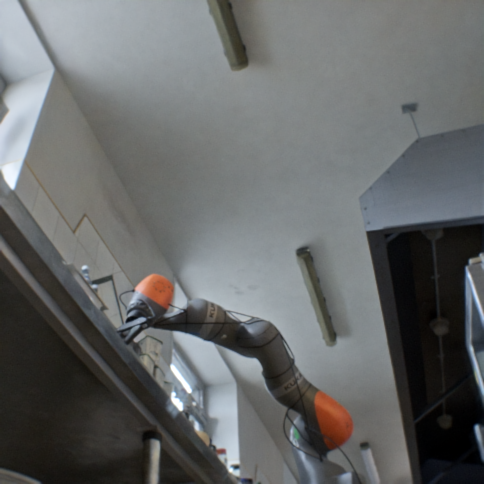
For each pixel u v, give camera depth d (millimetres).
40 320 1327
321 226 4326
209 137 3728
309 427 2189
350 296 4925
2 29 3089
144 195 4054
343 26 3212
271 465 6471
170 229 4296
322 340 5370
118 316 3447
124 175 3922
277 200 4130
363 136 3759
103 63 3323
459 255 3546
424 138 3041
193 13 3131
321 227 4334
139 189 4014
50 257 1214
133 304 2030
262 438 6336
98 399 1589
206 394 5752
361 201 2880
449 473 5470
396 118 3665
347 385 5971
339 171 3961
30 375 1496
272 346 2150
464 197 2724
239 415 5623
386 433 6831
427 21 3194
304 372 5754
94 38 3208
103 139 3706
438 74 3441
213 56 3323
